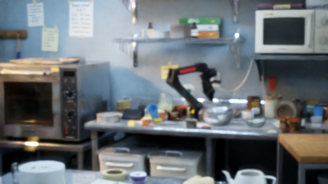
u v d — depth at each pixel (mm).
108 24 4352
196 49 4153
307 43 3500
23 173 1769
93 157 3708
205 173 3750
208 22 4029
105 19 4356
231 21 4048
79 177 2332
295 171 4022
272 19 3560
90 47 4422
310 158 2343
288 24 3532
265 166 4086
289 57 3529
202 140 4074
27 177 1761
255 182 2028
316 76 3903
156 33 3947
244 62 4051
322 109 3645
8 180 2292
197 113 3712
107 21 4352
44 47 4546
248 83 4059
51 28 4512
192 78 4187
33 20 4552
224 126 3527
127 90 4363
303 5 3648
